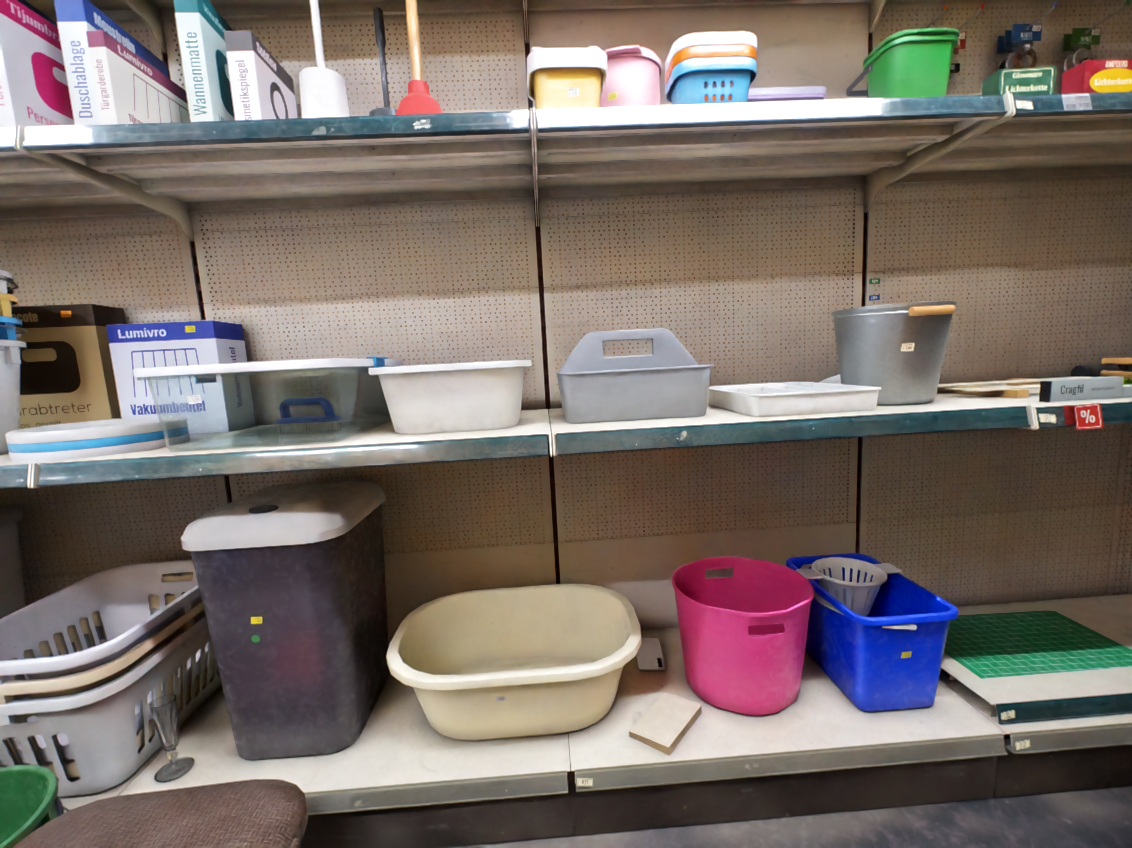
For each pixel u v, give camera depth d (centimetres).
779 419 105.8
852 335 120.9
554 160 129.9
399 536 162.3
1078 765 121.3
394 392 111.1
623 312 156.3
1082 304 171.9
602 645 149.9
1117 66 118.8
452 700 118.2
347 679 121.1
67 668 103.3
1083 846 109.1
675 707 128.6
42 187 127.8
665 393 115.8
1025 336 163.2
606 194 149.9
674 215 153.2
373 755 120.6
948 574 173.0
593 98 112.1
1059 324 163.2
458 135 103.4
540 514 163.5
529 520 163.6
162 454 102.6
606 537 165.6
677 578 145.0
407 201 148.7
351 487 135.1
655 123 103.9
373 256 150.7
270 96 122.7
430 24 143.2
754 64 109.2
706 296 156.8
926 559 171.9
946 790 120.5
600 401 115.5
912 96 115.0
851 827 116.3
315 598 114.2
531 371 157.4
